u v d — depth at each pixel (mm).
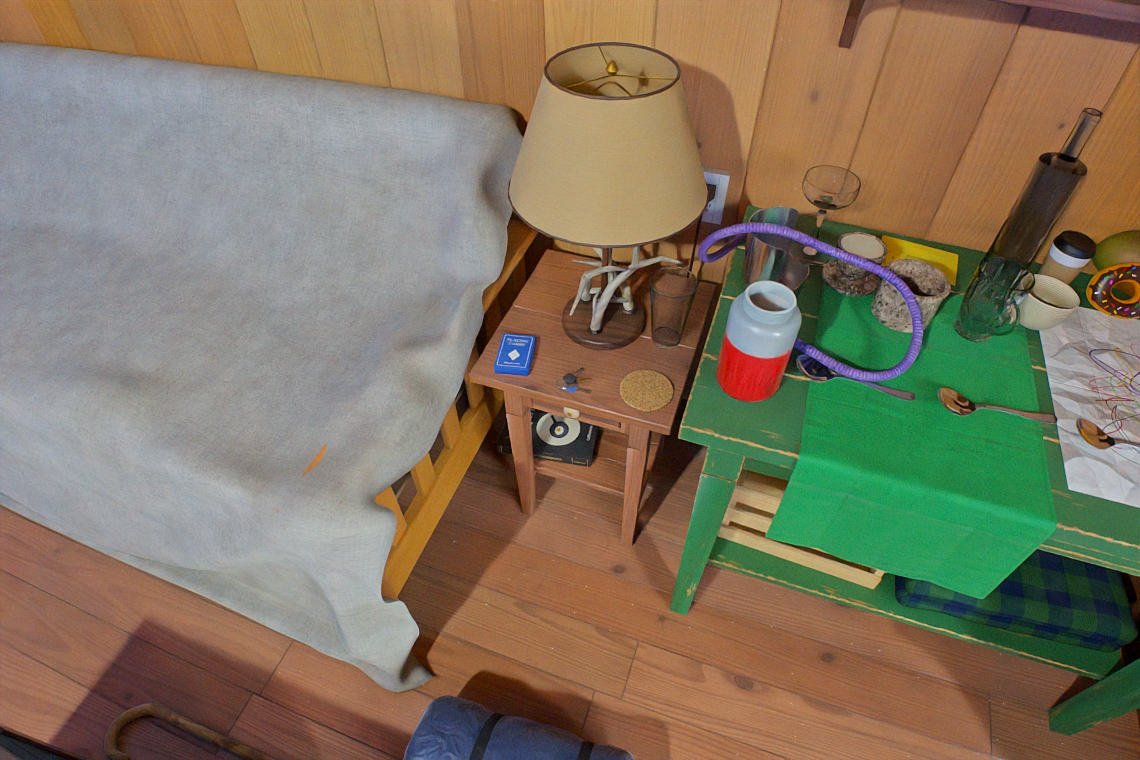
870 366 987
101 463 1245
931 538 893
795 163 1215
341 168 1405
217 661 1431
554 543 1625
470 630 1478
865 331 1039
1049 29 922
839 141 1156
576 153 922
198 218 1524
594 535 1639
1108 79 938
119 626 1483
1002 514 816
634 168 924
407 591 1543
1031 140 1039
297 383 1230
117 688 1388
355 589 1135
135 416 1167
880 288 1036
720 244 1404
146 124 1538
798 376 976
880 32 1008
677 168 957
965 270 1145
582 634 1470
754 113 1174
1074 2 761
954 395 937
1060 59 944
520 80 1287
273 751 1307
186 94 1464
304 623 1477
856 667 1408
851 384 963
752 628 1473
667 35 1128
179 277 1460
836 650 1434
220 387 1229
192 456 1105
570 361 1251
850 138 1145
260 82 1403
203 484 1090
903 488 845
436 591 1543
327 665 1426
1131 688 1097
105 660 1429
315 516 966
